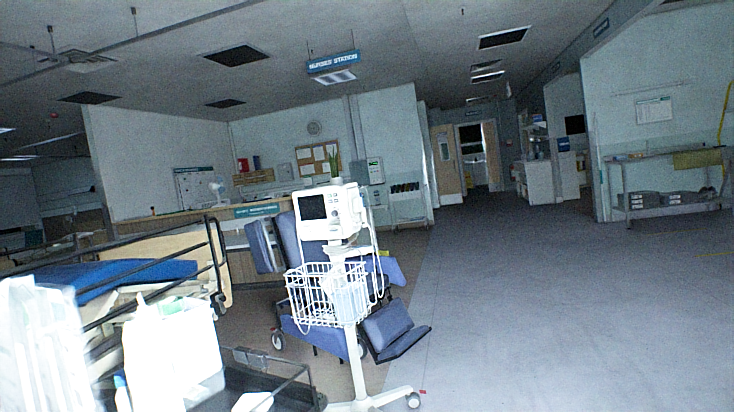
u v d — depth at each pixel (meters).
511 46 4.876
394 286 3.854
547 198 7.332
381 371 2.283
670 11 4.588
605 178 5.015
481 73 6.337
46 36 2.771
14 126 5.146
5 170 8.640
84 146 7.717
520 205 7.660
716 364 1.789
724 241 3.512
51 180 9.103
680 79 4.659
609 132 4.934
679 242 3.723
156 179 5.693
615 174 4.979
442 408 1.848
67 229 9.151
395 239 6.245
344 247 1.662
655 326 2.250
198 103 5.770
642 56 4.729
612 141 4.939
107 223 4.859
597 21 4.165
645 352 2.007
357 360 1.737
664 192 4.729
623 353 2.037
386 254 4.100
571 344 2.226
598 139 4.976
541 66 6.481
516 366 2.101
